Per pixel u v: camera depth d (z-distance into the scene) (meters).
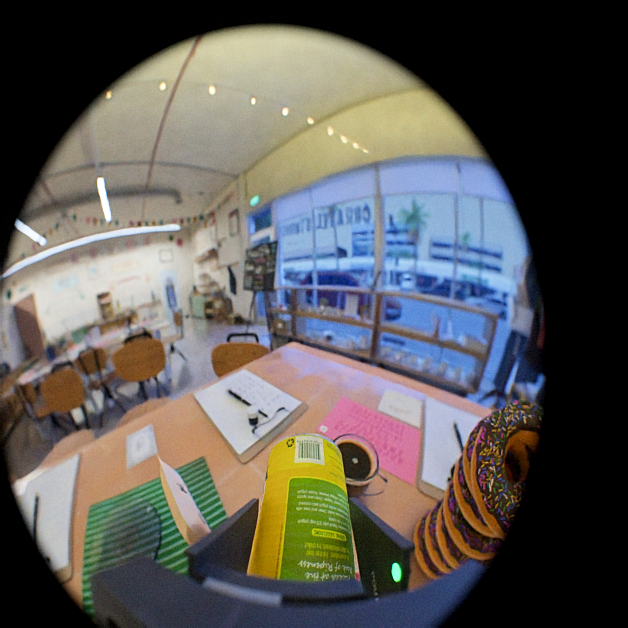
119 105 0.765
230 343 0.943
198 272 6.980
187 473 0.307
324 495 0.097
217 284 5.925
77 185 1.567
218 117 1.684
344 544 0.075
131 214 3.849
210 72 0.881
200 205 4.869
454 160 0.816
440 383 1.678
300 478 0.108
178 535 0.204
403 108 0.948
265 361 0.760
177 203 3.679
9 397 0.712
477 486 0.062
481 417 0.288
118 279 5.207
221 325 5.225
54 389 0.581
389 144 1.311
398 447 0.310
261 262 2.220
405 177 1.403
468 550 0.062
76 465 0.266
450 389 1.535
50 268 3.038
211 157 2.676
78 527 0.157
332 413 0.440
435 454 0.262
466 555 0.066
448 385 1.608
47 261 2.875
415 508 0.197
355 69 0.765
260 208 3.475
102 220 2.703
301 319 3.236
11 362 1.364
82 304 4.346
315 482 0.104
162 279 6.544
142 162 2.092
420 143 1.021
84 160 1.197
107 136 1.106
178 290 7.189
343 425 0.398
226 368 0.984
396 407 0.418
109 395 1.582
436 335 1.507
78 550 0.124
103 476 0.270
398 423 0.369
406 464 0.271
